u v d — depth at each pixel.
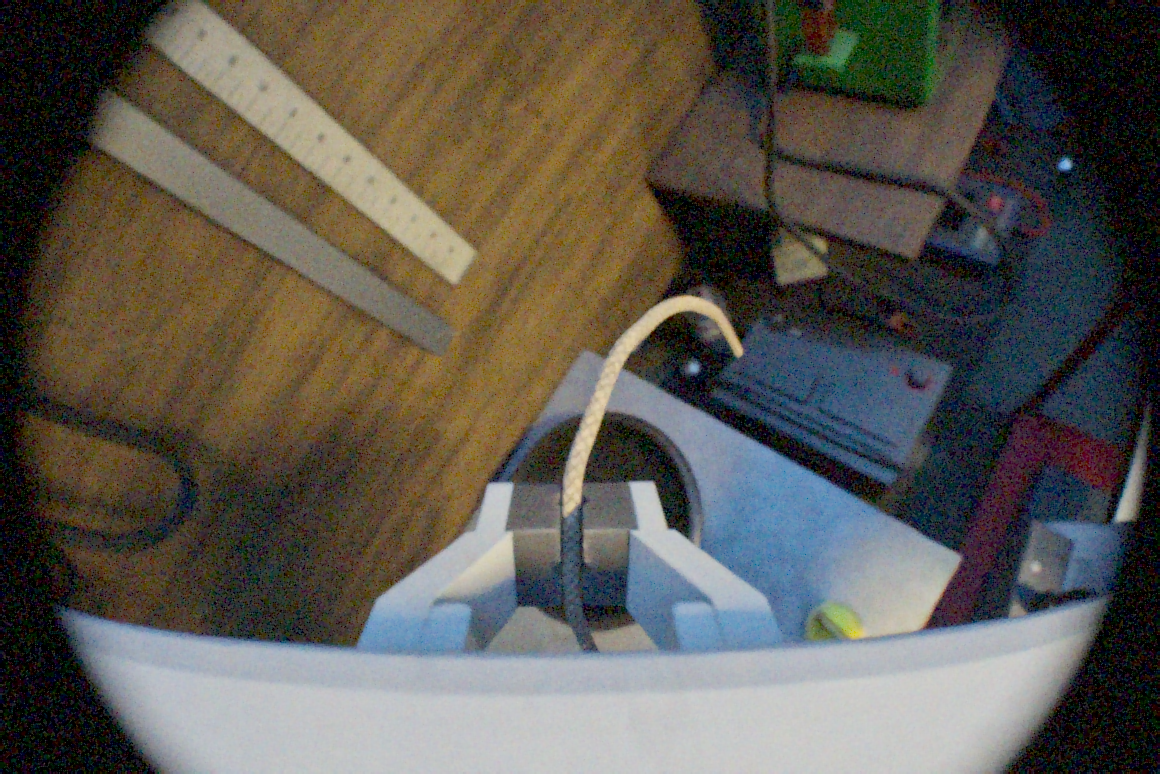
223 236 0.324
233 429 0.390
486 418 0.618
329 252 0.379
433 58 0.373
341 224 0.384
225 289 0.340
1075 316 1.147
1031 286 1.224
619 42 0.500
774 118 0.428
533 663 0.050
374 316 0.433
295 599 0.516
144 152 0.259
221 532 0.418
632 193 0.629
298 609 0.526
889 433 0.580
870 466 0.586
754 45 0.628
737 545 0.530
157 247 0.295
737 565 0.523
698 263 1.108
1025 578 0.220
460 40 0.381
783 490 0.528
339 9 0.308
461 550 0.078
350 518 0.527
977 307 0.739
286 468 0.443
